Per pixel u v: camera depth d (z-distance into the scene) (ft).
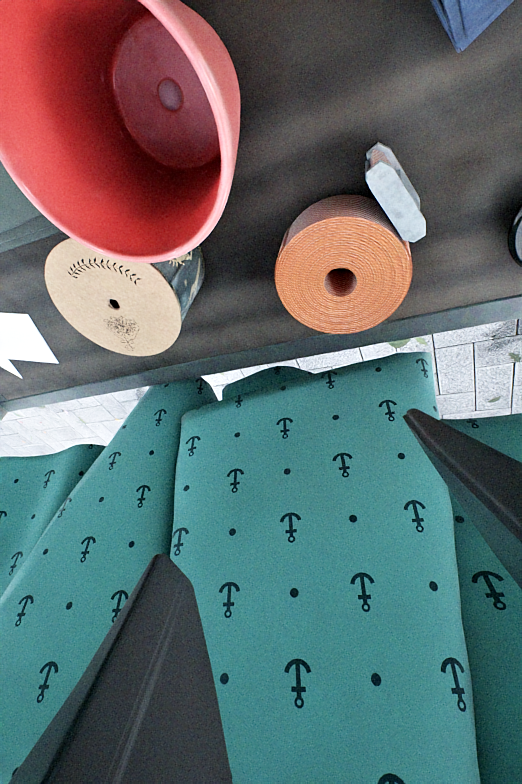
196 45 0.419
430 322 0.972
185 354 1.244
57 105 0.603
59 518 1.130
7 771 0.741
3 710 0.812
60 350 1.353
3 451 7.782
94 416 6.025
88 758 0.173
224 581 0.834
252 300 1.033
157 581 0.261
